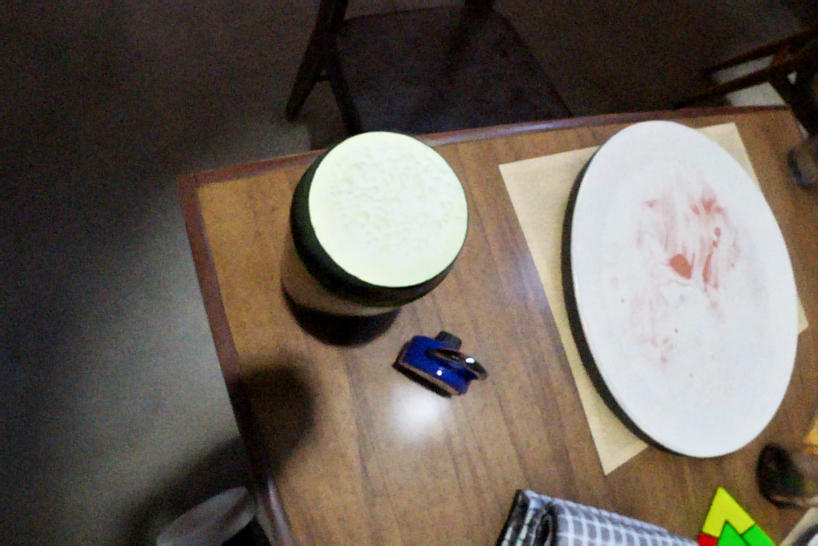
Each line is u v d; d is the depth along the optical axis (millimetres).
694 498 362
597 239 362
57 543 766
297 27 1154
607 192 375
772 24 2098
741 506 380
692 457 369
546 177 370
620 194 384
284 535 258
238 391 267
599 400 347
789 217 491
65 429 817
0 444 767
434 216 173
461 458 303
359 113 643
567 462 328
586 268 346
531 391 329
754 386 399
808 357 455
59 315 854
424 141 340
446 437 302
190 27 1059
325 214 166
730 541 334
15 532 743
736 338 403
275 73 1109
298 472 268
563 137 386
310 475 270
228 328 272
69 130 922
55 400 821
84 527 791
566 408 336
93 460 824
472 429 309
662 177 408
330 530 267
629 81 1536
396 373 300
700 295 396
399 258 168
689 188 419
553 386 336
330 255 165
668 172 412
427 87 689
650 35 1648
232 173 290
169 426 887
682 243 400
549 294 349
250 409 267
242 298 278
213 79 1054
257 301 281
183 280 952
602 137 402
